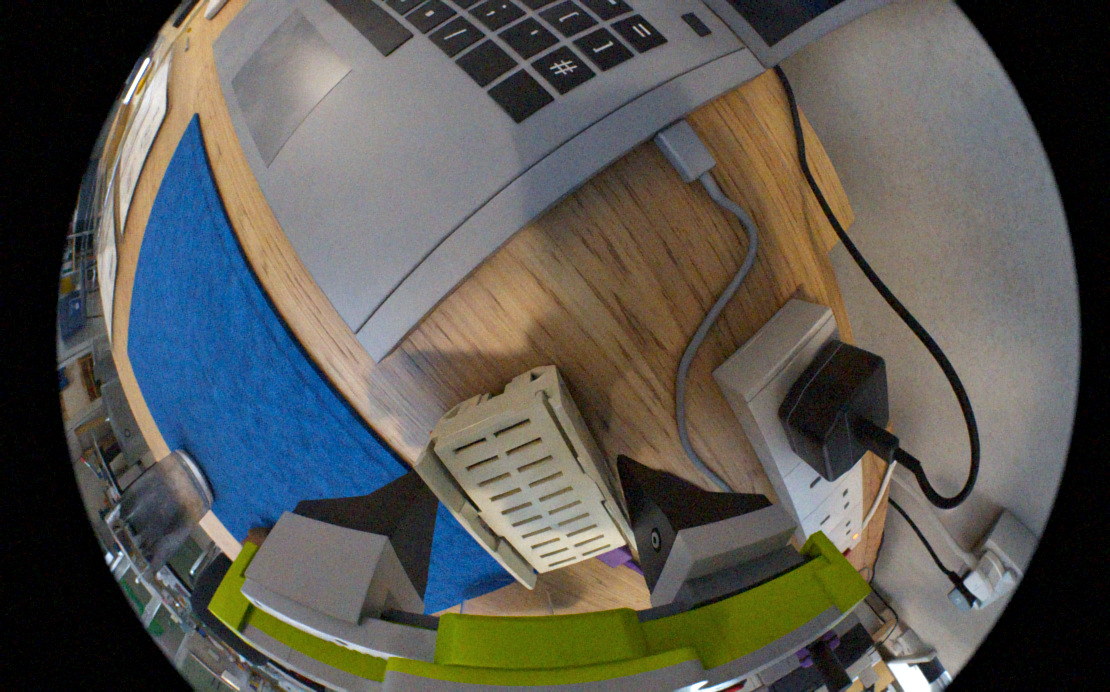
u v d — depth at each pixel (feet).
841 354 0.326
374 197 0.313
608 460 0.481
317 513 0.210
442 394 0.430
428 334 0.407
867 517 0.693
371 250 0.329
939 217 0.262
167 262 0.278
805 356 0.365
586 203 0.384
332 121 0.275
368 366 0.409
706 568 0.209
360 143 0.291
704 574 0.212
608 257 0.404
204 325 0.336
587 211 0.387
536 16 0.267
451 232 0.337
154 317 0.294
